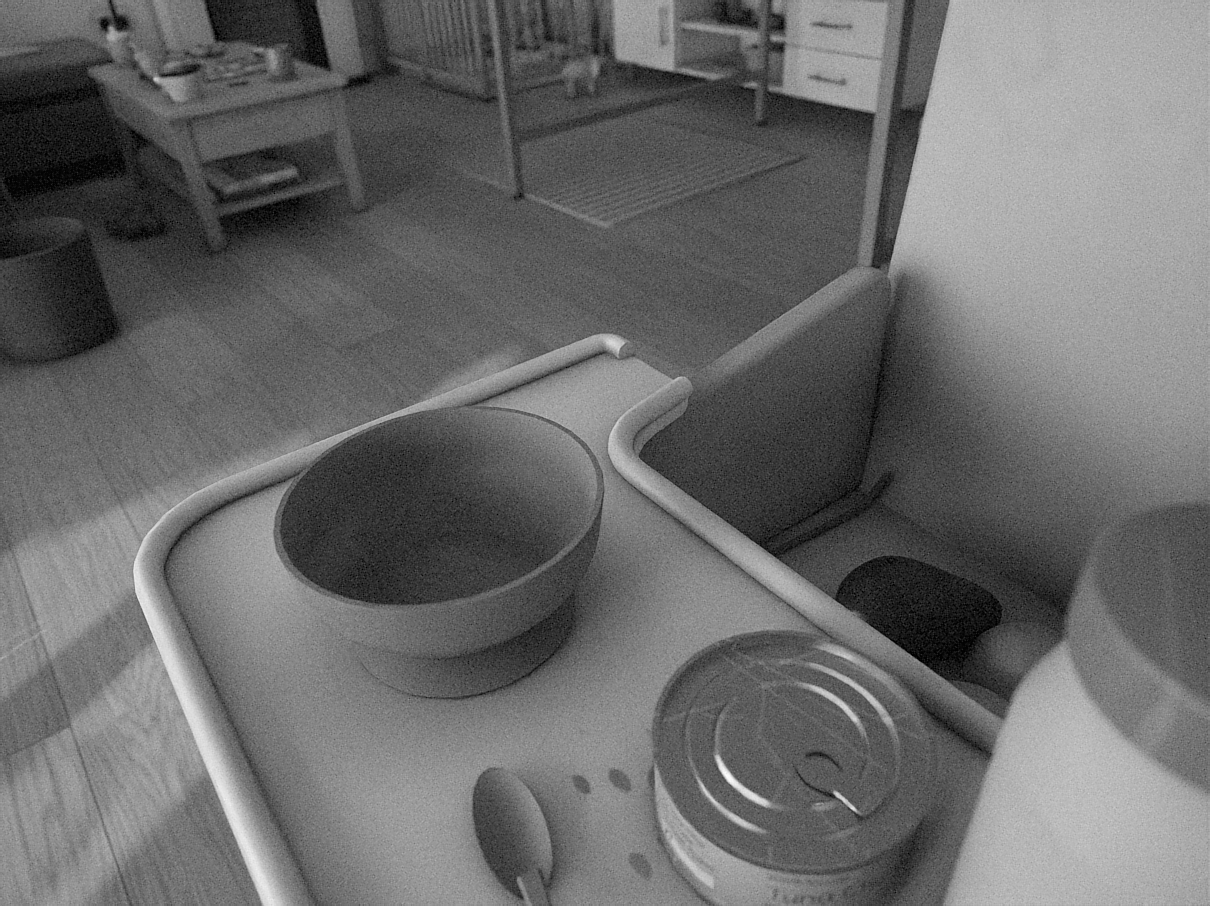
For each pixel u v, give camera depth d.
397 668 0.337
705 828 0.242
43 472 1.776
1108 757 0.150
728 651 0.299
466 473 0.389
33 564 1.539
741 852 0.236
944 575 0.528
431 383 1.984
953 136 0.544
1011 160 0.518
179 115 2.477
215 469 1.751
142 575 0.382
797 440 0.601
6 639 1.391
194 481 1.721
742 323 2.141
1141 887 0.147
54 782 1.166
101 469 1.773
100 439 1.867
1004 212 0.530
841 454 0.644
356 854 0.281
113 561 1.535
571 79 4.043
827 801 0.250
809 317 0.554
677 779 0.260
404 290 2.411
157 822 1.109
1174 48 0.435
